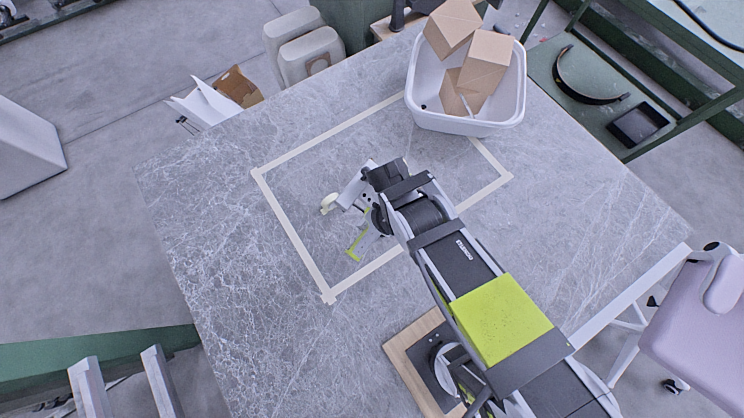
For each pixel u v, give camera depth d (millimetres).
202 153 830
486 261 289
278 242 736
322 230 745
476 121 702
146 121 1980
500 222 745
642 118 1689
